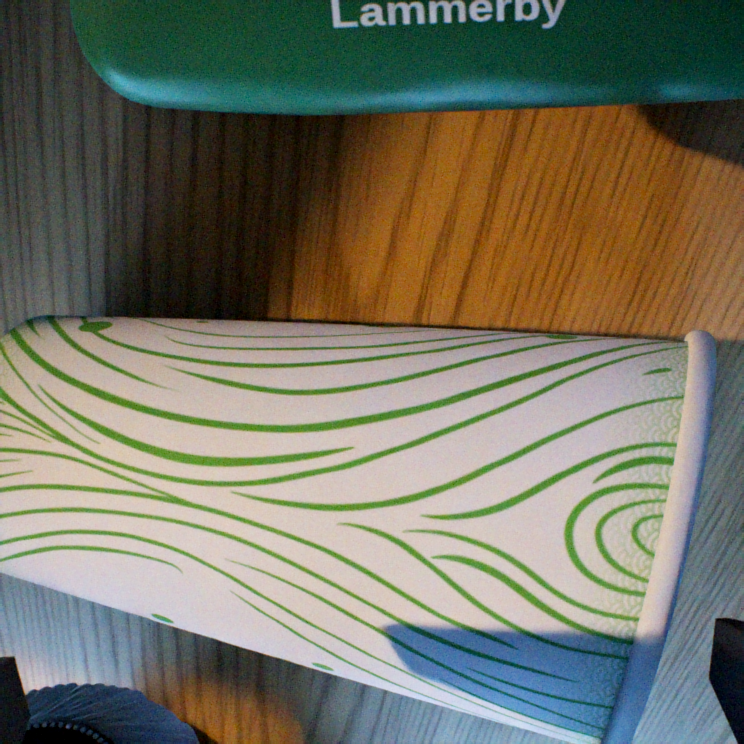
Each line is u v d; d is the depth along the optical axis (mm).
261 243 189
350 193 180
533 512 144
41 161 182
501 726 281
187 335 172
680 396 148
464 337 167
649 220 177
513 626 148
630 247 181
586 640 145
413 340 166
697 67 115
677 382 151
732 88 118
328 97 118
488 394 153
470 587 148
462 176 176
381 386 157
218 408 159
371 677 167
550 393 151
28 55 169
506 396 152
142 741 226
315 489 152
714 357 153
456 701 164
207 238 190
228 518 156
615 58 113
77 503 164
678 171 170
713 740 275
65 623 273
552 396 151
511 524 145
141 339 172
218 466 157
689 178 171
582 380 153
